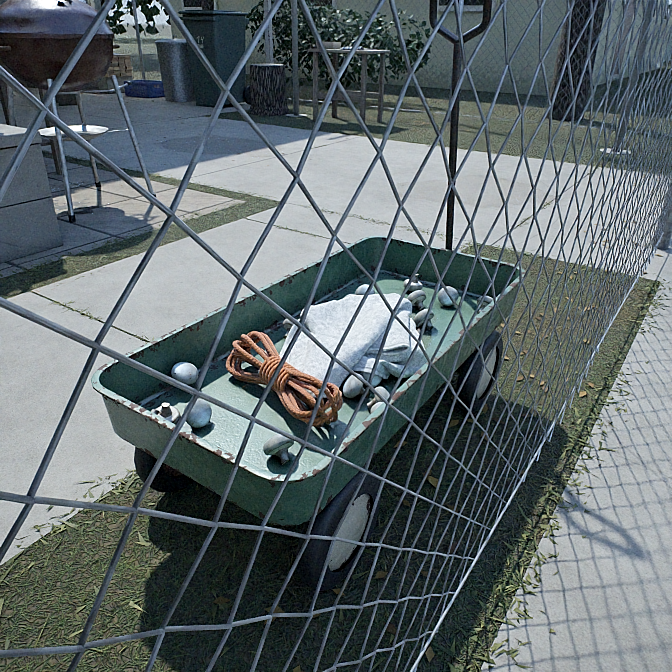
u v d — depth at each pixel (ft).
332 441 2.832
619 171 11.619
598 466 3.692
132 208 8.739
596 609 2.775
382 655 2.556
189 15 18.680
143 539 3.108
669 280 6.505
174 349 3.204
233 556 3.021
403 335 3.338
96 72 7.910
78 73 7.701
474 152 13.194
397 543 3.115
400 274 4.749
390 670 2.497
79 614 2.710
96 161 11.661
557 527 3.224
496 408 4.246
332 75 0.824
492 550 3.083
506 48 1.290
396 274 4.766
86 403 4.215
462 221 8.395
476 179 10.791
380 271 4.819
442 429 4.012
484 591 2.856
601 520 3.283
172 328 5.281
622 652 2.584
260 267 6.659
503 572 2.959
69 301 5.761
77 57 0.501
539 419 3.150
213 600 2.787
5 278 6.260
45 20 7.191
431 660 2.539
